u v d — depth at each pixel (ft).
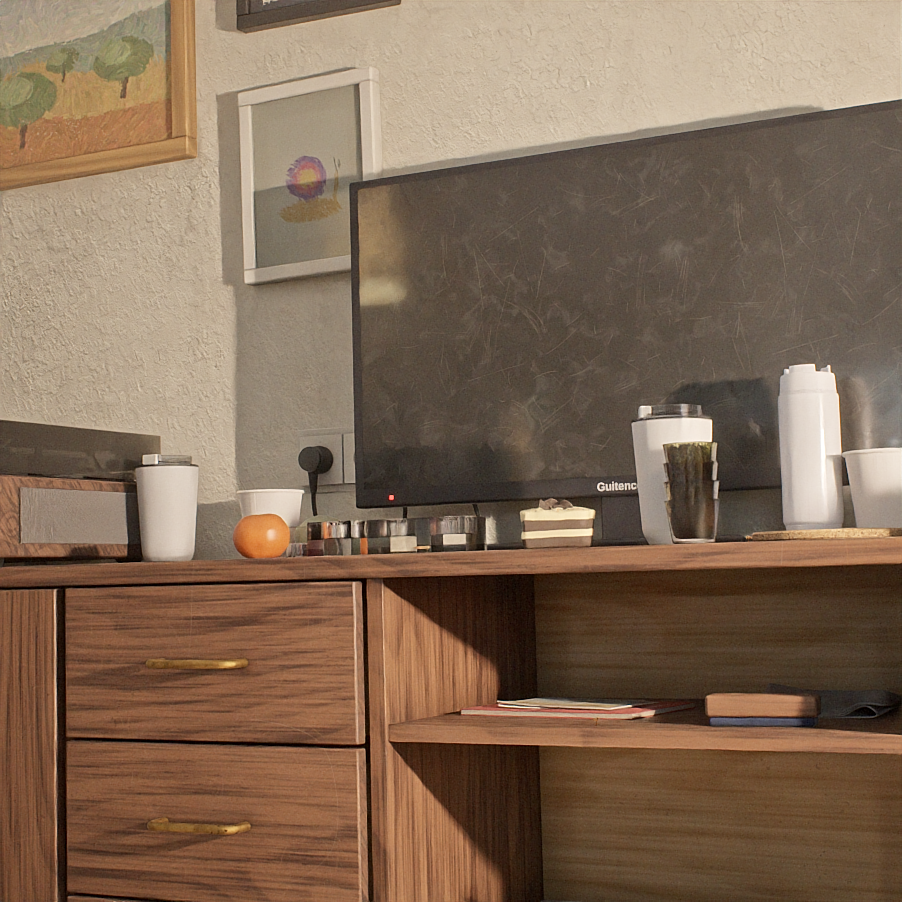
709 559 5.181
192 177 7.956
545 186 6.652
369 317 6.989
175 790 6.054
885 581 6.252
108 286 8.149
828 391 5.775
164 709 6.100
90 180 8.245
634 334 6.435
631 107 6.932
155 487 7.228
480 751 6.377
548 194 6.643
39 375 8.314
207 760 5.998
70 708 6.301
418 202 6.917
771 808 6.395
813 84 6.580
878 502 5.602
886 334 5.987
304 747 5.824
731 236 6.280
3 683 6.461
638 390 6.412
